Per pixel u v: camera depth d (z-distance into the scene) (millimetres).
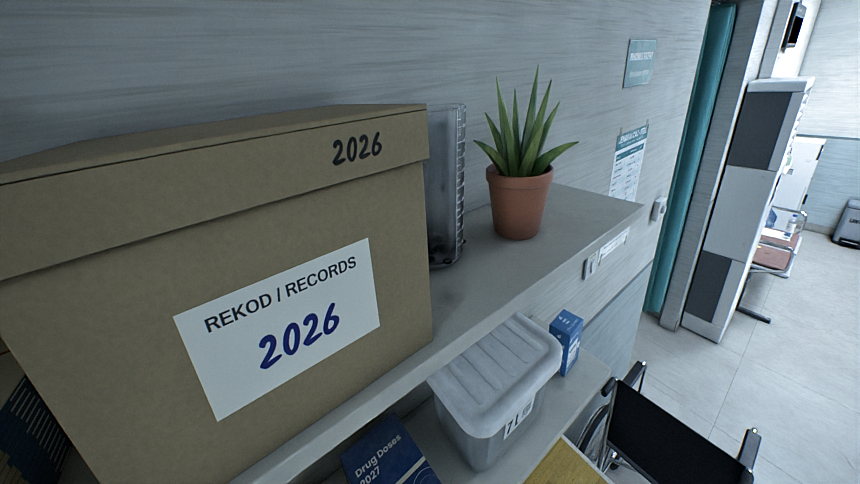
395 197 277
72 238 153
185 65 348
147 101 336
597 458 1639
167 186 172
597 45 849
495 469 623
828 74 3649
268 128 196
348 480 561
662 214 1538
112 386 182
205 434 224
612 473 1865
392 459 569
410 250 303
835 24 3517
